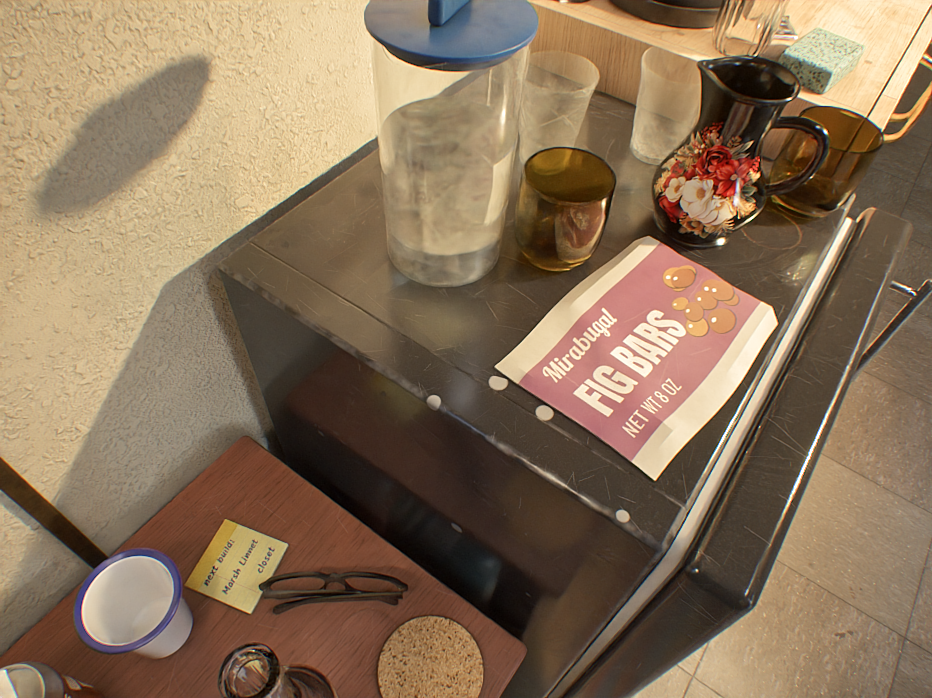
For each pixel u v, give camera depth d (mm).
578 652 640
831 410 497
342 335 519
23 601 634
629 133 709
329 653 613
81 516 643
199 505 700
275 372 650
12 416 519
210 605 636
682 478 451
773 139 699
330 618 633
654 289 549
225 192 589
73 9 405
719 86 493
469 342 519
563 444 464
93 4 414
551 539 508
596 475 450
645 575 458
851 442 1459
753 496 448
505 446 462
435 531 665
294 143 631
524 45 401
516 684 871
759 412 505
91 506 648
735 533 431
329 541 681
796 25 757
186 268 596
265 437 861
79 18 411
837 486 1389
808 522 1335
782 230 618
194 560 663
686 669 1153
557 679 743
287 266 565
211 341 676
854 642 1190
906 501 1372
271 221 660
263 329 594
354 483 728
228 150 567
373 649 617
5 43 384
